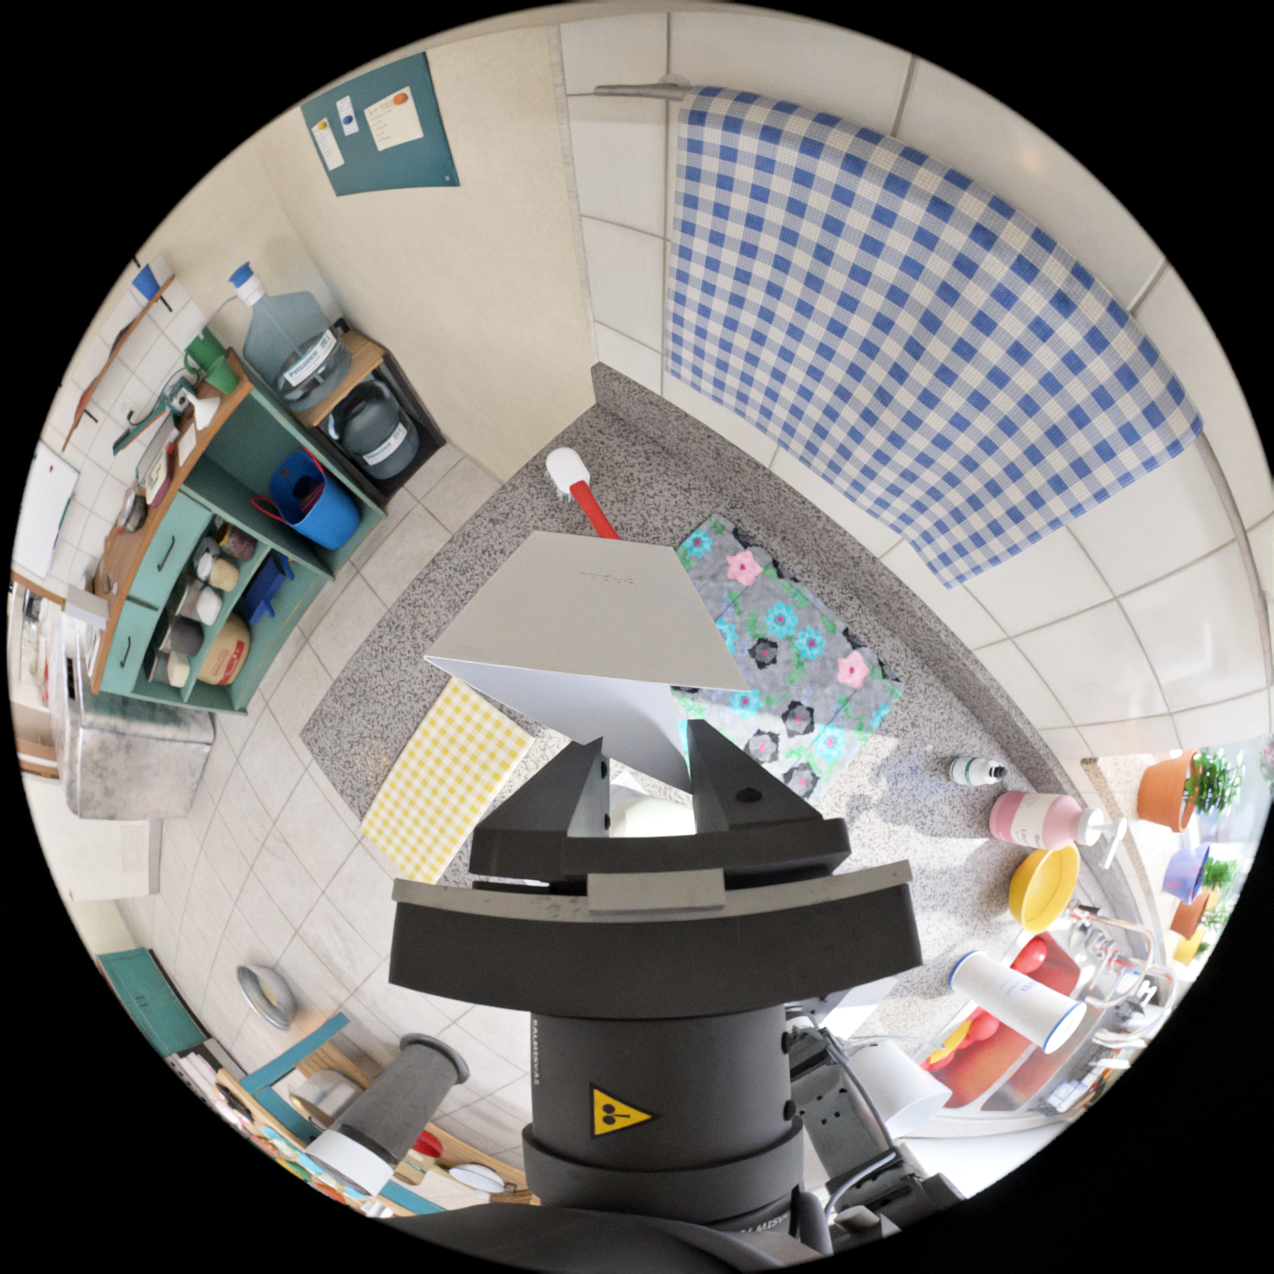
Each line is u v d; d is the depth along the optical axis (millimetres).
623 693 191
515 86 122
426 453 1553
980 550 252
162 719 987
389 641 497
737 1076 50
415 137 195
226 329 639
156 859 1124
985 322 127
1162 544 137
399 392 1472
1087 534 201
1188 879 178
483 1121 996
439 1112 990
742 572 507
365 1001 1132
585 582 219
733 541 514
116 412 380
